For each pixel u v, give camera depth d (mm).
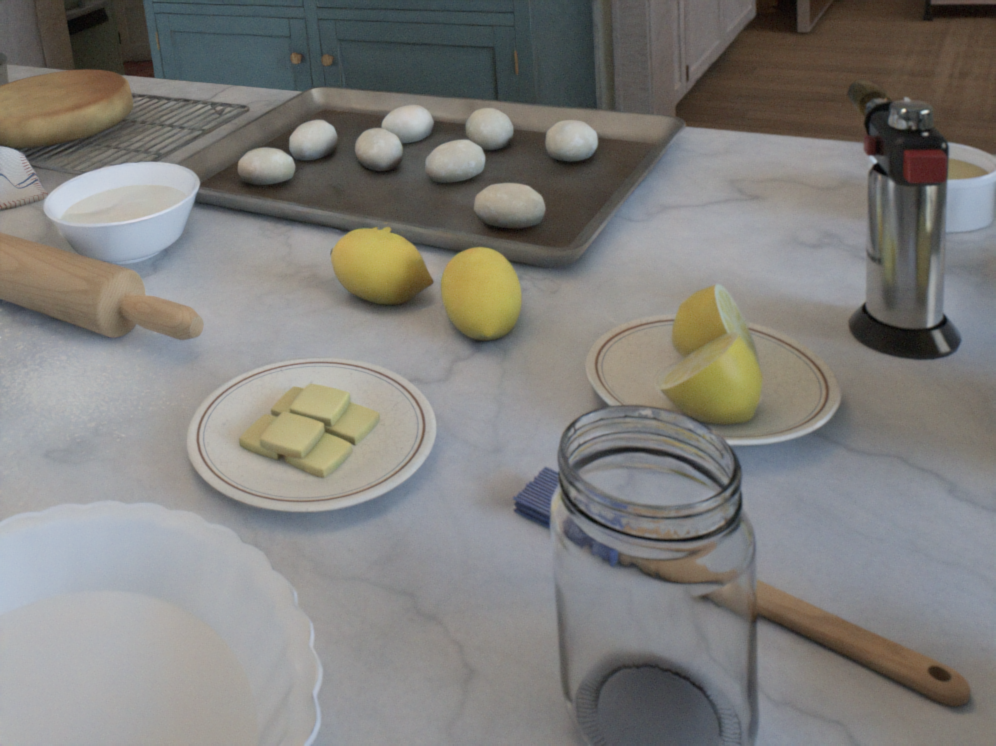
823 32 4284
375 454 645
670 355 701
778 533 550
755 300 768
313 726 436
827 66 3885
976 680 454
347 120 1276
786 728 445
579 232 907
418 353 762
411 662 504
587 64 2828
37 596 570
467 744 458
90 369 804
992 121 3206
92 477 676
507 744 456
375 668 503
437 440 663
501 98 2608
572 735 455
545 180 1022
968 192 810
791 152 1010
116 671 516
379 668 503
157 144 1239
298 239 976
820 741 437
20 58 4305
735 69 3995
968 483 565
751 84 3813
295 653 473
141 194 1037
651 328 723
